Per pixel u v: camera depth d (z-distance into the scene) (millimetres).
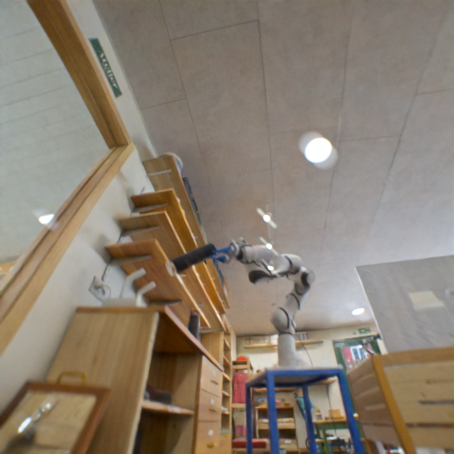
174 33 1335
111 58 1361
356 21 1259
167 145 1957
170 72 1517
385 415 848
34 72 1481
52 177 2178
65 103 1651
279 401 4188
